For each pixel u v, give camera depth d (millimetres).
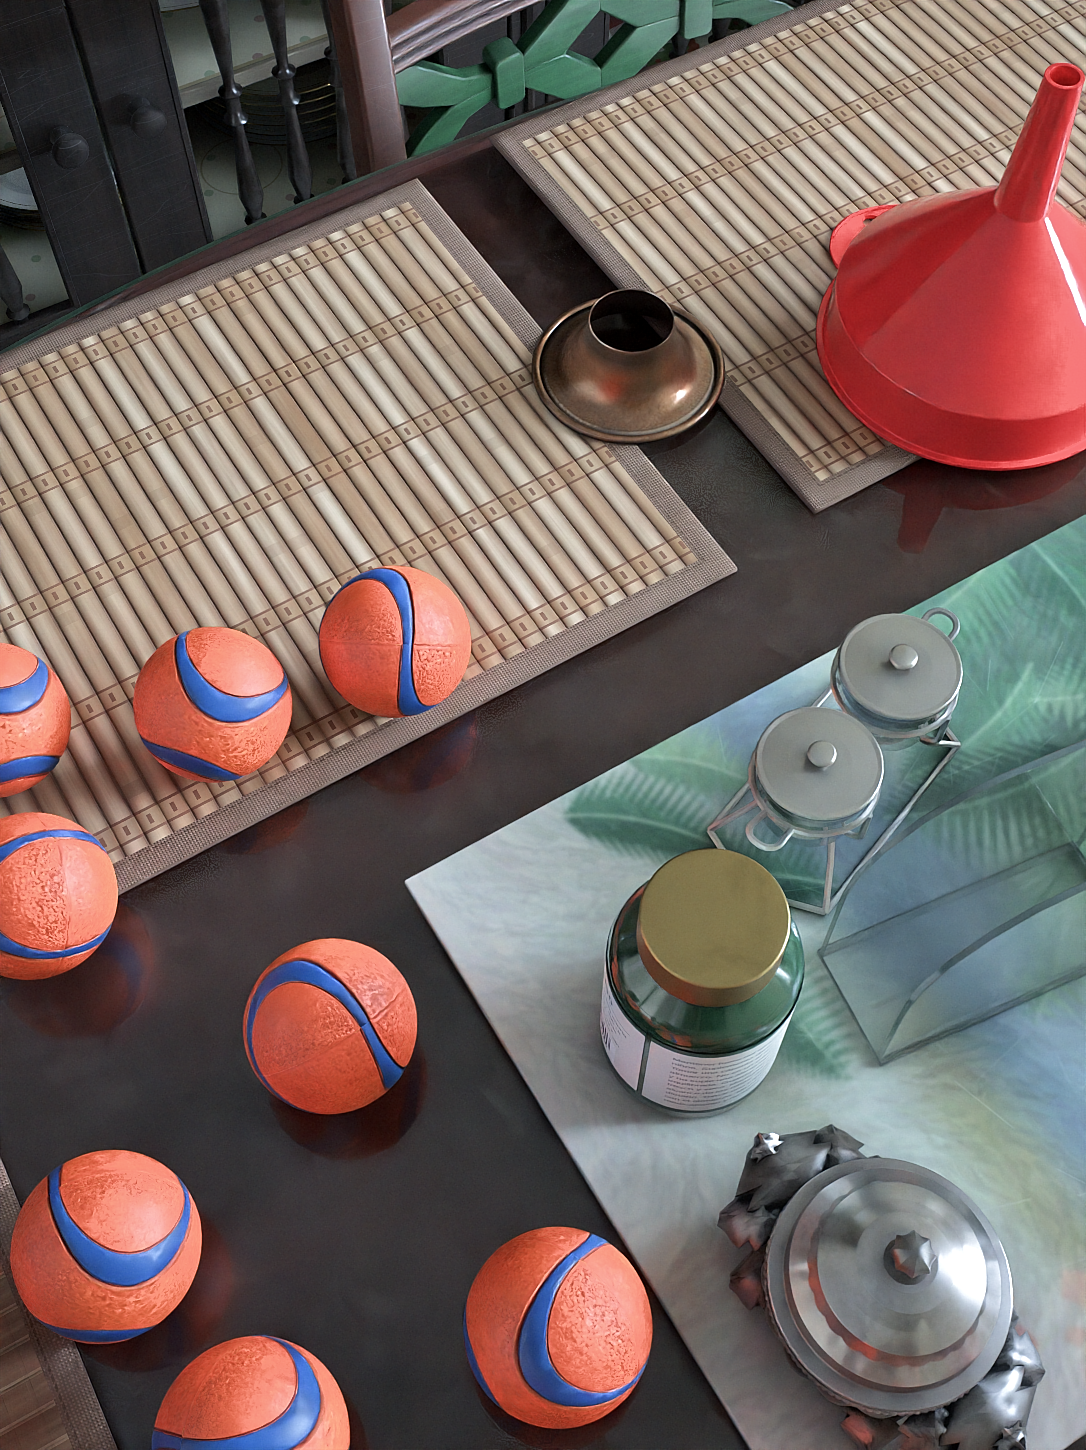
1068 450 784
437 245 856
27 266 1738
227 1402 518
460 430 794
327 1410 530
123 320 830
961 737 703
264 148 1828
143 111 1439
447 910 663
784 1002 550
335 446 789
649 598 745
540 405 802
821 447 788
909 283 763
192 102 1555
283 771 700
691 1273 592
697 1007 541
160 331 826
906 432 783
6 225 1768
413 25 1085
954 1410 543
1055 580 744
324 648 679
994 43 936
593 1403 533
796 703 712
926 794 690
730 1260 594
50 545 760
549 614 740
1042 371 751
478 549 758
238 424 796
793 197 874
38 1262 545
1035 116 694
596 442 790
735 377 810
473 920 661
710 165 886
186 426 795
